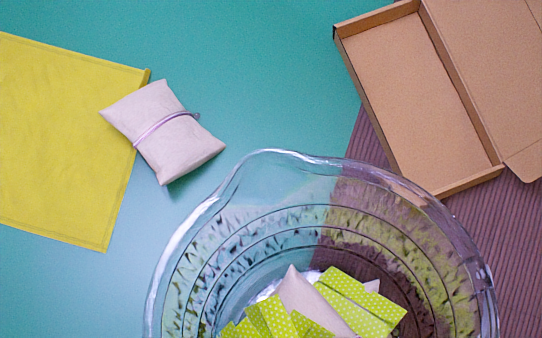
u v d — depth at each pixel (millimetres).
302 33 1152
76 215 1098
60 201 1103
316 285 1029
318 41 1149
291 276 989
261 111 1126
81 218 1096
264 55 1146
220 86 1137
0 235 1095
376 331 982
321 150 1111
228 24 1159
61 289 1075
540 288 1055
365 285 1023
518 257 1066
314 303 979
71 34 1163
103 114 1077
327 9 1160
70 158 1117
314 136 1116
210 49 1150
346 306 1006
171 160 1055
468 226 1078
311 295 982
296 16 1159
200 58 1148
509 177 1092
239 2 1167
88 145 1121
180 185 1105
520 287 1056
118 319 1064
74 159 1116
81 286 1076
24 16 1172
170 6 1168
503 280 1059
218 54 1148
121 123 1073
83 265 1082
